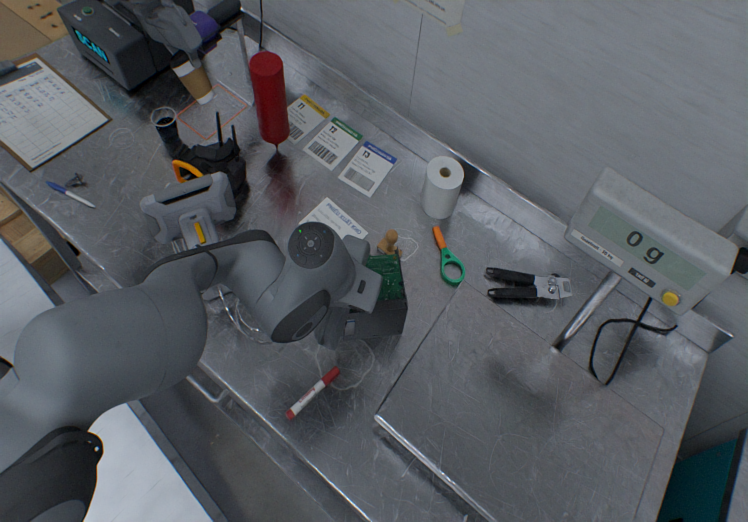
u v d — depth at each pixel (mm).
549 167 1220
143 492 1037
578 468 927
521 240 1262
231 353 1050
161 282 575
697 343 1158
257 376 1031
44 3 1975
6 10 1933
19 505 411
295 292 727
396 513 932
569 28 987
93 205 1186
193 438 1794
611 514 894
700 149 970
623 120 1031
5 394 456
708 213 1039
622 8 906
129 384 500
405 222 1256
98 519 1008
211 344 1055
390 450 985
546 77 1081
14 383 459
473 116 1272
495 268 1190
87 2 1358
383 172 1326
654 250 734
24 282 1235
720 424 1390
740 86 871
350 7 1311
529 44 1060
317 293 747
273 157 1316
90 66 1411
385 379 1052
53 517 429
